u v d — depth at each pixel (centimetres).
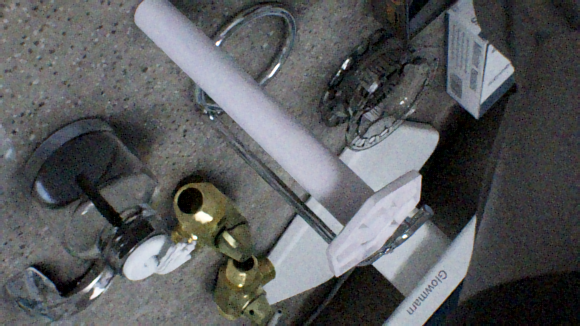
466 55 54.6
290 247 59.1
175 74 35.6
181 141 40.1
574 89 6.9
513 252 5.5
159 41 30.0
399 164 63.5
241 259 43.7
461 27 52.1
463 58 55.4
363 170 58.3
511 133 7.0
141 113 35.8
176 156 40.8
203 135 41.2
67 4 27.6
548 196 5.8
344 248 25.8
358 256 27.3
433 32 53.4
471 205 73.6
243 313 55.1
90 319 46.7
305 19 40.3
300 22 40.2
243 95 28.0
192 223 42.8
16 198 33.3
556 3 11.5
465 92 59.7
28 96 29.5
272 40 39.5
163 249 31.7
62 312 42.2
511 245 5.6
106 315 47.9
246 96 28.0
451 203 74.7
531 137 6.5
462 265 59.4
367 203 24.2
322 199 26.5
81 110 32.5
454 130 73.3
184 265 51.0
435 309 60.7
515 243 5.6
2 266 36.1
